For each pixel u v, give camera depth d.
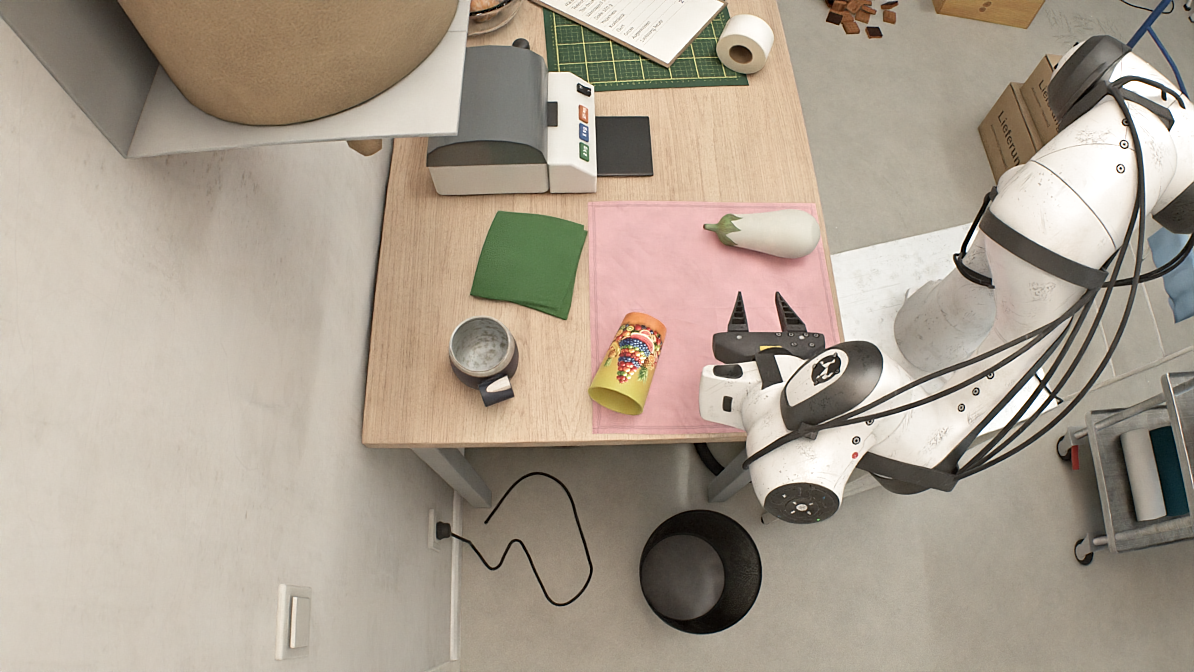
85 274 0.405
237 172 0.626
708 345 1.027
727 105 1.195
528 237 1.075
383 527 1.108
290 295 0.760
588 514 1.796
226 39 0.367
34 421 0.353
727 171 1.142
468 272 1.064
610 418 0.984
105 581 0.409
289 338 0.757
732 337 0.811
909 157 2.240
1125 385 1.953
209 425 0.572
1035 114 1.975
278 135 0.446
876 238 2.118
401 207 1.105
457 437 0.970
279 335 0.729
